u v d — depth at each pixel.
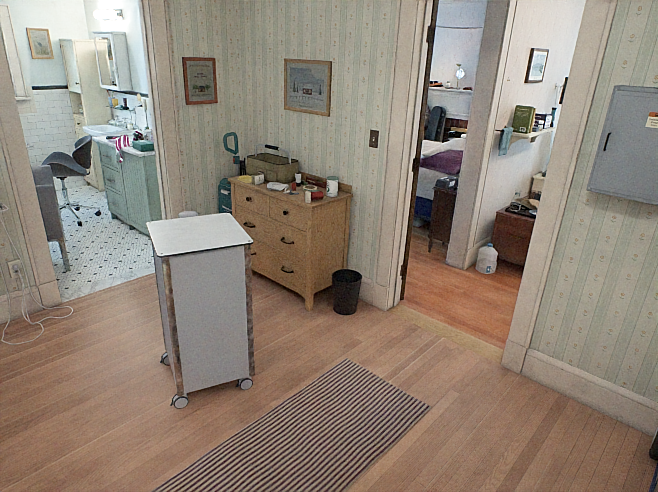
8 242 2.859
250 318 2.295
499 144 3.610
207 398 2.395
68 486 1.890
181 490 1.884
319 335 2.962
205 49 3.458
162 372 2.571
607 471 2.059
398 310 3.277
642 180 1.920
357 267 3.372
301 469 2.004
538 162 4.637
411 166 2.927
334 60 3.003
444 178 4.034
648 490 1.974
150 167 3.937
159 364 2.634
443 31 6.378
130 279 3.564
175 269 2.026
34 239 2.949
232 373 2.380
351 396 2.441
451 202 3.924
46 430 2.157
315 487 1.921
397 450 2.127
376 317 3.189
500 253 3.984
